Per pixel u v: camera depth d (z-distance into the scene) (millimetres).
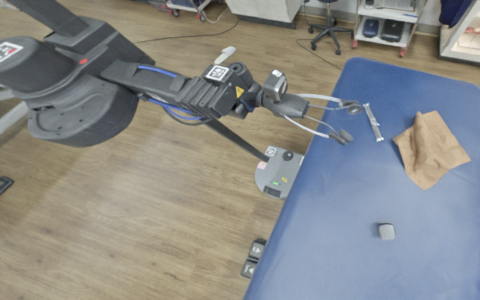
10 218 1127
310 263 472
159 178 1236
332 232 503
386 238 458
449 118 668
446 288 448
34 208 1153
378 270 465
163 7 2089
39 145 1348
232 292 964
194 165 1276
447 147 609
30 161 1293
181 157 1303
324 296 442
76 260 1029
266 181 1069
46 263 1023
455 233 502
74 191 1199
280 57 1759
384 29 1667
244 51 1798
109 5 2162
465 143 623
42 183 1223
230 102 322
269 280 457
